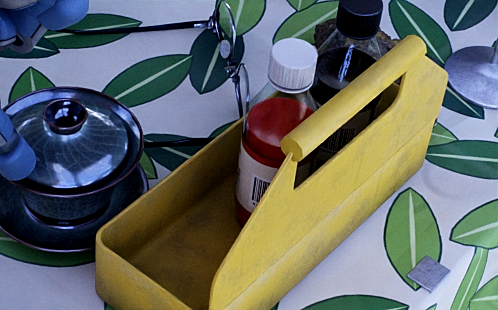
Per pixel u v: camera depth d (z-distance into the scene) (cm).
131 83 95.6
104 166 80.1
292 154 70.8
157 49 98.5
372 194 85.4
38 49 97.3
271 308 81.9
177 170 81.9
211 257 83.8
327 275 84.3
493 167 92.9
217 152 85.1
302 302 82.5
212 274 82.7
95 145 80.5
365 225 87.7
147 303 76.8
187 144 91.0
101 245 76.9
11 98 93.2
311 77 77.1
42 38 98.2
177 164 90.1
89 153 80.0
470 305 90.8
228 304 74.7
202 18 101.7
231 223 86.0
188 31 100.4
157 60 97.6
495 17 105.5
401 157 86.3
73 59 96.8
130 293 77.5
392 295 83.5
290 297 82.7
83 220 84.3
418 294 83.8
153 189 80.6
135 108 93.7
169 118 93.3
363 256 85.7
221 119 93.8
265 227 73.2
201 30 100.6
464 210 89.6
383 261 85.6
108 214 84.8
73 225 83.6
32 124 81.2
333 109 72.2
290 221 75.9
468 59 99.9
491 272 91.3
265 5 103.6
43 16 72.5
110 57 97.4
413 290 84.0
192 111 94.1
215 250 84.2
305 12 103.5
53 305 80.3
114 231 79.1
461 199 90.3
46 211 81.8
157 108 93.9
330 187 78.4
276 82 77.0
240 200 84.0
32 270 82.1
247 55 99.1
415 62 77.4
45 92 84.9
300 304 82.3
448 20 104.6
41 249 81.2
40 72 95.5
